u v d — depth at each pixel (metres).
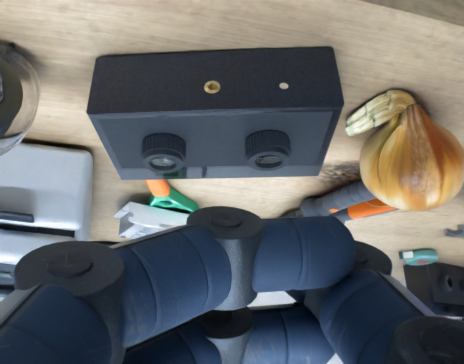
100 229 0.574
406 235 0.557
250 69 0.250
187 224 0.088
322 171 0.399
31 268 0.067
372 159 0.293
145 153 0.262
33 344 0.050
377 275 0.088
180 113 0.242
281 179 0.417
